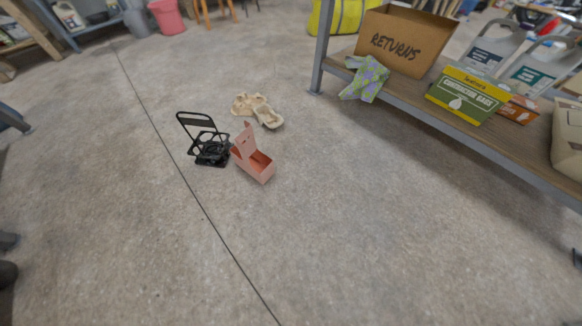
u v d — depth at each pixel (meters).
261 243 0.584
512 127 0.612
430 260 0.547
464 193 0.689
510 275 0.507
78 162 0.782
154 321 0.451
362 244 0.581
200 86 1.158
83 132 0.909
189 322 0.454
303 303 0.486
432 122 0.680
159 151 0.821
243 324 0.456
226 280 0.519
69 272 0.508
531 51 0.608
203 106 1.026
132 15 1.596
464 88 0.585
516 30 0.607
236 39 1.668
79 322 0.433
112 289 0.490
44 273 0.499
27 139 0.886
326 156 0.803
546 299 0.460
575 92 1.075
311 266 0.544
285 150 0.824
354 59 0.889
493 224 0.610
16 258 0.519
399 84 0.769
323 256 0.561
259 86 1.149
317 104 1.033
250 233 0.603
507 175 0.740
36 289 0.470
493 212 0.638
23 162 0.783
